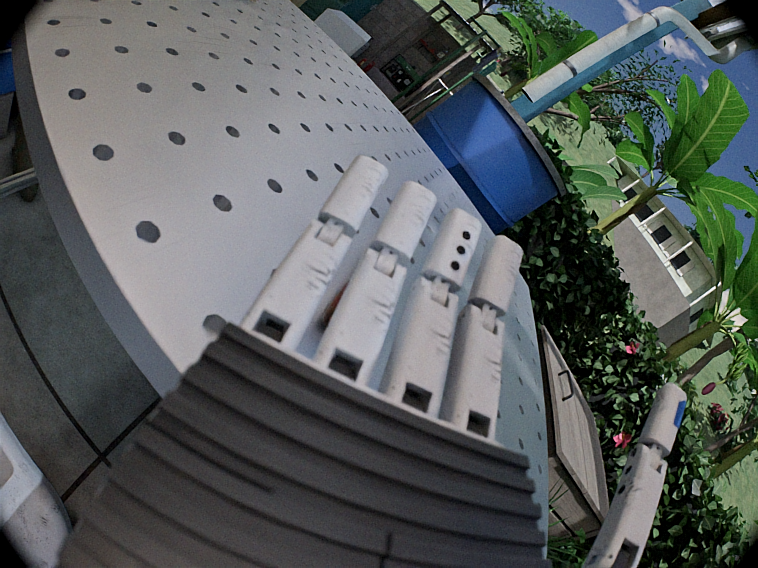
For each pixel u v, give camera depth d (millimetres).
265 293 85
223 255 153
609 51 982
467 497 53
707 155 2541
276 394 54
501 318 456
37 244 603
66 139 98
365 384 83
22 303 518
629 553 58
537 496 277
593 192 3720
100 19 132
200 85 201
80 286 695
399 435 59
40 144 95
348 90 485
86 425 555
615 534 62
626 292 1874
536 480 293
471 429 89
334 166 296
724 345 6004
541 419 391
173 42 194
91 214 102
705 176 2780
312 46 493
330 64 504
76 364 604
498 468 65
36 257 592
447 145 1034
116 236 109
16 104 549
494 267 121
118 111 130
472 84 1034
